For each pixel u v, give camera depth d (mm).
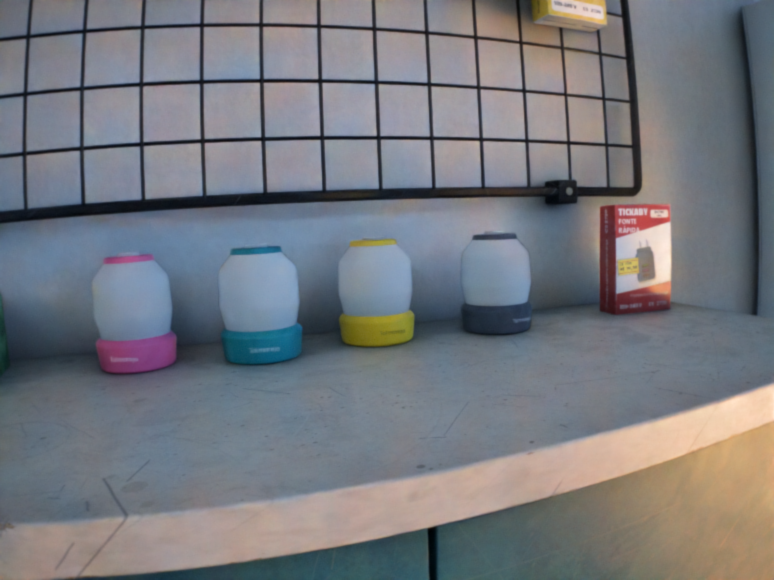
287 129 488
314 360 406
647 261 528
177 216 464
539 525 250
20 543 164
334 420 279
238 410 297
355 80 483
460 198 549
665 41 623
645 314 523
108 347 371
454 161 543
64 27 412
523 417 270
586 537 261
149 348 379
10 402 303
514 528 245
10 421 269
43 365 401
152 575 193
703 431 266
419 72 523
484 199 557
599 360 367
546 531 252
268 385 345
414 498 213
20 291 422
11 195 413
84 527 172
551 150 579
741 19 671
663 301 538
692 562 294
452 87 514
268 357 397
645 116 619
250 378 362
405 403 302
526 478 230
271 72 478
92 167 435
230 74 467
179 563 185
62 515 174
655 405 271
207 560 188
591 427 250
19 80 404
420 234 538
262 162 460
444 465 221
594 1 518
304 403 307
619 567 272
